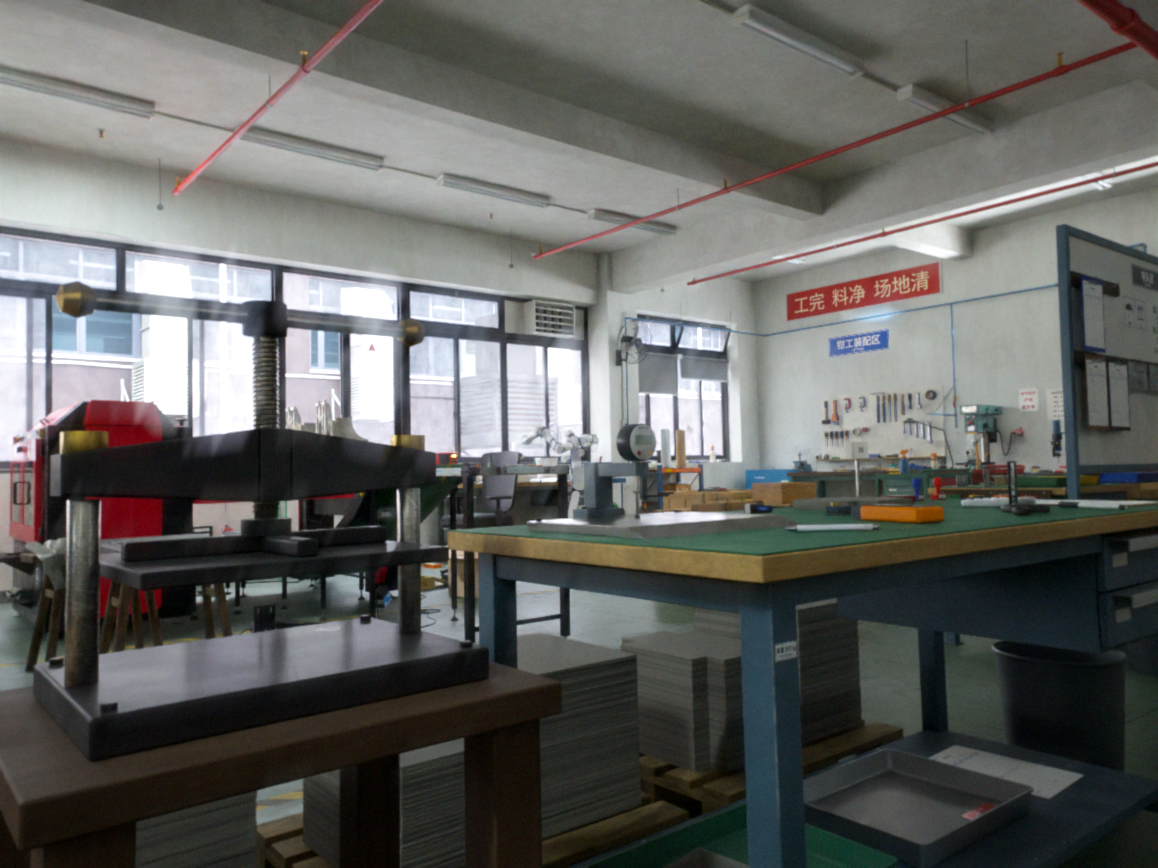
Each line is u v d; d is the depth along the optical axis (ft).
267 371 3.559
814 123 22.878
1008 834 5.702
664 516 4.982
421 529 30.080
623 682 6.681
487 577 4.964
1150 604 5.862
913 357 35.727
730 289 41.082
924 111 22.346
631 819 6.456
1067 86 21.200
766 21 17.354
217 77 19.623
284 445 3.521
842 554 3.545
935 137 24.129
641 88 20.520
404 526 3.931
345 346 29.433
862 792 6.415
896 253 36.388
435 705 3.187
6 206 22.980
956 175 24.330
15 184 23.132
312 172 25.692
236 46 16.225
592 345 36.080
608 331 35.323
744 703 3.494
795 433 40.208
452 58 18.869
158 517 18.076
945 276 34.731
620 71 19.634
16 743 2.897
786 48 18.791
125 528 17.685
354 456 3.709
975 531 4.254
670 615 17.871
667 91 20.716
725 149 24.532
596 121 21.801
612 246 34.726
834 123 22.920
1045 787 6.502
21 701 3.451
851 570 3.776
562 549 4.161
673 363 39.256
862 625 16.375
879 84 20.565
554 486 30.815
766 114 22.208
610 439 35.124
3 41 18.040
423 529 30.129
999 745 7.468
